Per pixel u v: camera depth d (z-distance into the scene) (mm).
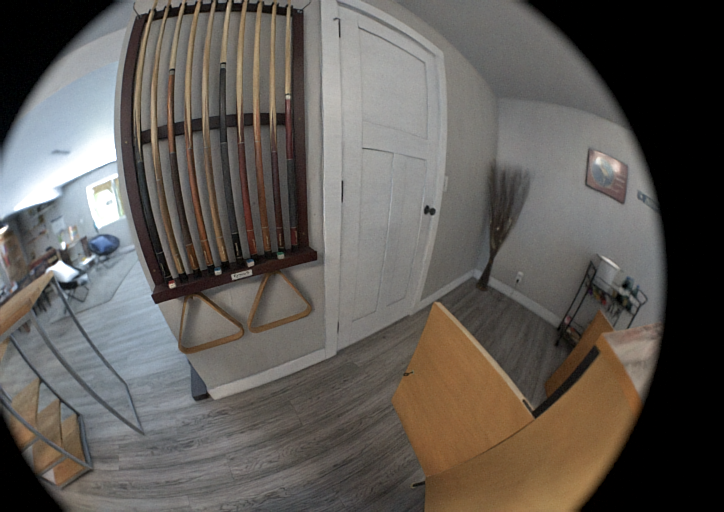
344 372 1220
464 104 931
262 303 900
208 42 276
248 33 332
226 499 509
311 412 983
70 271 1586
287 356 1142
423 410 550
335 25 402
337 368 1250
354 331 1361
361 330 1399
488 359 321
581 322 924
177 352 1293
